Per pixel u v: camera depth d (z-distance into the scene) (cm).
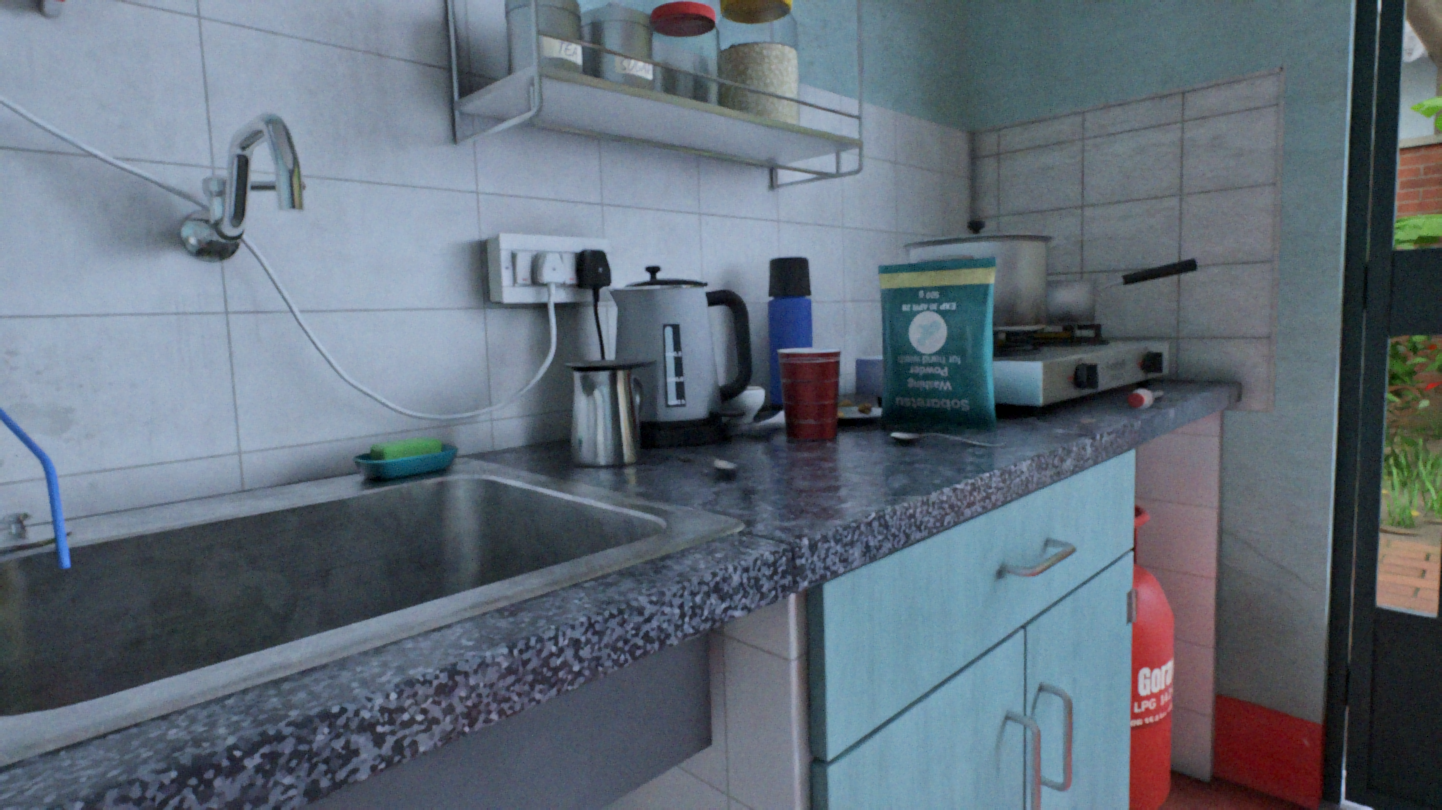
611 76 99.4
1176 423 125.9
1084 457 97.9
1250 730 162.5
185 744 32.2
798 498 71.3
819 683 63.1
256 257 81.2
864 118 160.9
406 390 95.6
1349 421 150.3
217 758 31.6
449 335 99.2
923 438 97.5
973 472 80.0
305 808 42.1
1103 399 136.6
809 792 65.1
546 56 91.5
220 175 75.1
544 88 89.5
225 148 81.0
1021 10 182.4
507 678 40.9
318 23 86.7
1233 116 154.9
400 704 36.9
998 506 84.0
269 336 84.6
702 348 105.4
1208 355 161.7
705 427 103.5
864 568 65.9
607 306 116.6
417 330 96.2
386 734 36.5
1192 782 165.9
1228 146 156.0
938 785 76.7
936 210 182.9
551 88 89.6
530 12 84.1
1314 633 153.2
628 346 104.4
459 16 98.3
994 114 189.2
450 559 85.6
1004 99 187.1
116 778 29.9
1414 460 439.6
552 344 102.7
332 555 77.3
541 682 42.4
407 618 44.6
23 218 70.2
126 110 75.0
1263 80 150.9
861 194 161.3
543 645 42.4
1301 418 151.5
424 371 97.1
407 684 37.2
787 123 113.8
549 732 53.0
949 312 105.1
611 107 98.5
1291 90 148.0
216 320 81.1
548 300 103.2
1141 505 169.9
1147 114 165.7
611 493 74.2
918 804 74.1
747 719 66.9
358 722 35.5
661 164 122.8
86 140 73.0
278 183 60.9
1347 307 149.0
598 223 114.8
